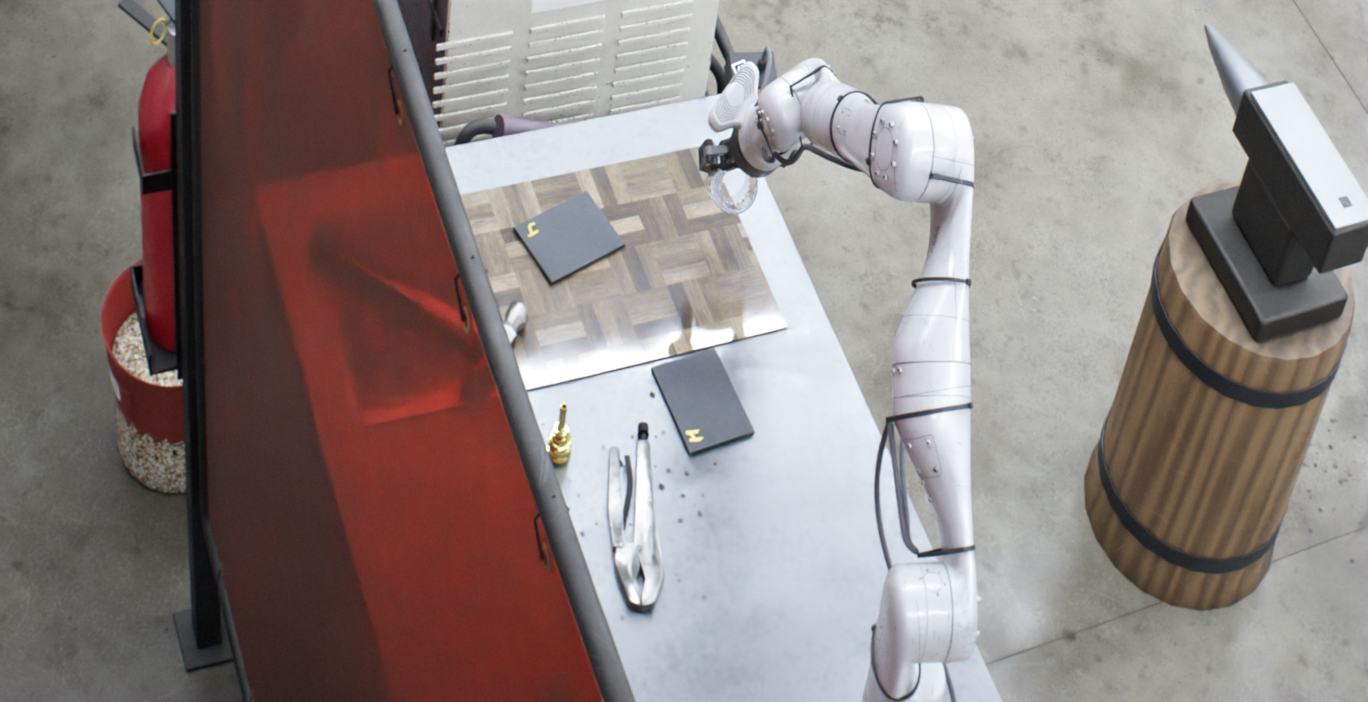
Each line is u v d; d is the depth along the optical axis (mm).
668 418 2984
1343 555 4282
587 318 3063
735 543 2872
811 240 4537
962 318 2527
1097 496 4194
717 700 2708
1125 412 4079
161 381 3712
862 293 4471
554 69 3585
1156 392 3971
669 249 3182
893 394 2529
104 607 3588
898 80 4910
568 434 2883
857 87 4867
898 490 2531
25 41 4393
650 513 2856
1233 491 3972
